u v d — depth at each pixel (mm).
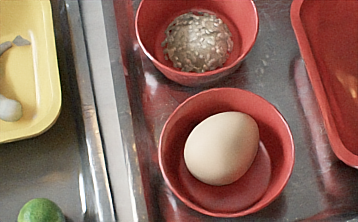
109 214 378
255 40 407
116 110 434
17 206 406
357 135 411
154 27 446
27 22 452
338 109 418
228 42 435
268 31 453
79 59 424
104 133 427
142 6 423
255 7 418
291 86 434
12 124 426
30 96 434
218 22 443
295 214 396
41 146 424
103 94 440
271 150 406
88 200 402
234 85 436
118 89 413
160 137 382
